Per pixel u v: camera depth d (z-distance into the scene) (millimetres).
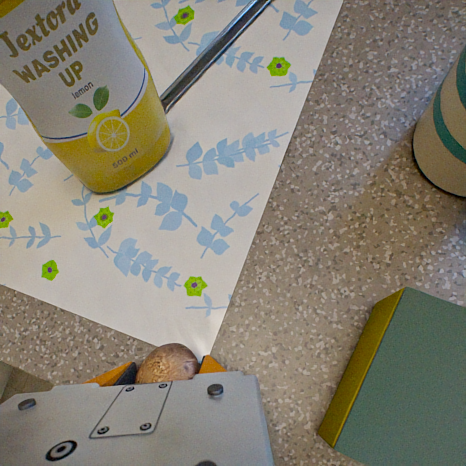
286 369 171
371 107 177
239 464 62
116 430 81
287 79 187
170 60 202
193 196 190
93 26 115
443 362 128
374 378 132
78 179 187
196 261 185
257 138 185
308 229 177
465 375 126
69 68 122
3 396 1216
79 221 202
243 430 73
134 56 137
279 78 188
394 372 130
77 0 105
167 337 183
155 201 194
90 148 157
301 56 187
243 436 71
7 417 96
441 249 163
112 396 101
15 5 97
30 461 72
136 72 140
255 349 175
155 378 148
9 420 94
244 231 182
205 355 168
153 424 81
